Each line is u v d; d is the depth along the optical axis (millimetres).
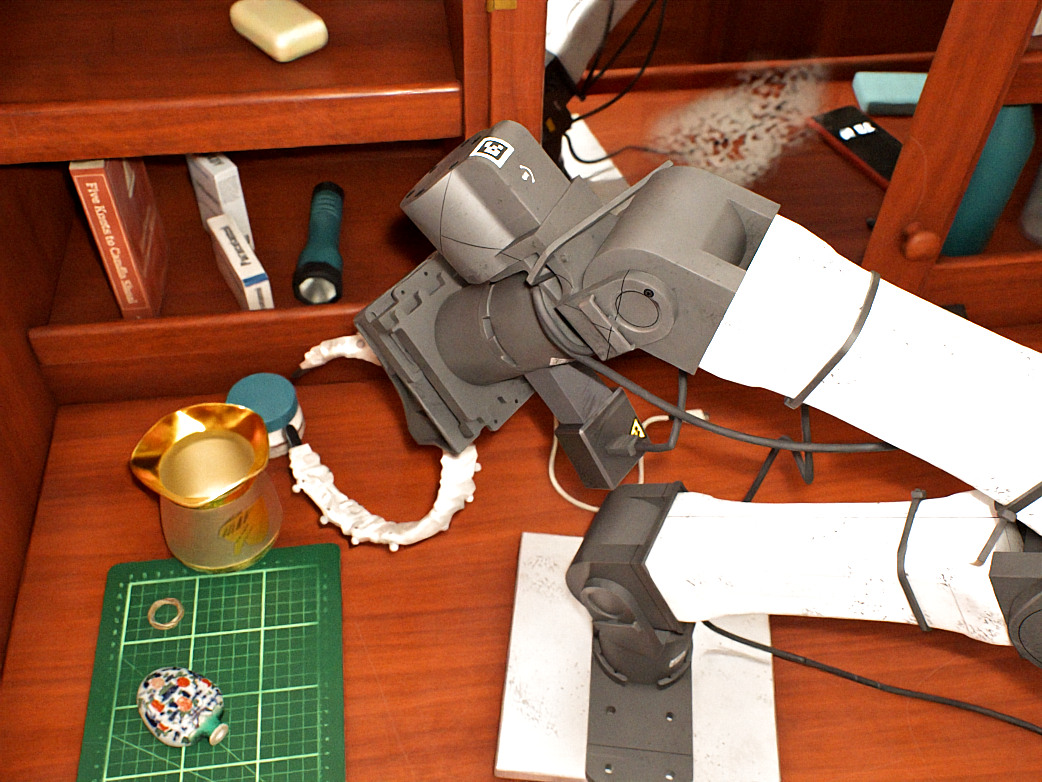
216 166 902
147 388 910
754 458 885
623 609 636
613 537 636
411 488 856
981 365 436
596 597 640
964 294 960
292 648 754
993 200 933
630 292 453
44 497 842
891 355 436
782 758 711
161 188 1033
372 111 734
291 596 783
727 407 923
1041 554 477
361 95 724
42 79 777
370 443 887
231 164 904
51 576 794
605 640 705
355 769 700
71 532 820
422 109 738
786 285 443
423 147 1070
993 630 507
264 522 773
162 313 915
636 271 449
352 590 791
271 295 885
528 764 686
